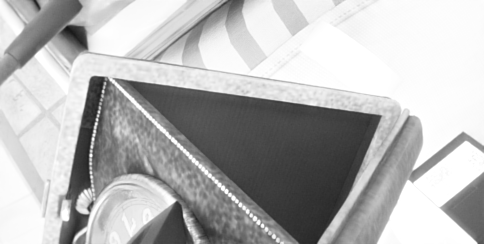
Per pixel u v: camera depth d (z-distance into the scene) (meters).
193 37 0.384
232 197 0.127
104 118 0.159
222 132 0.175
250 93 0.164
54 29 0.233
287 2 0.381
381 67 0.347
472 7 0.415
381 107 0.177
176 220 0.128
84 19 0.249
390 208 0.139
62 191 0.164
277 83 0.165
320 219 0.200
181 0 0.324
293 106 0.177
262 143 0.180
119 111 0.154
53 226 0.168
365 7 0.394
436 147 0.442
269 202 0.191
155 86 0.164
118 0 0.239
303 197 0.194
